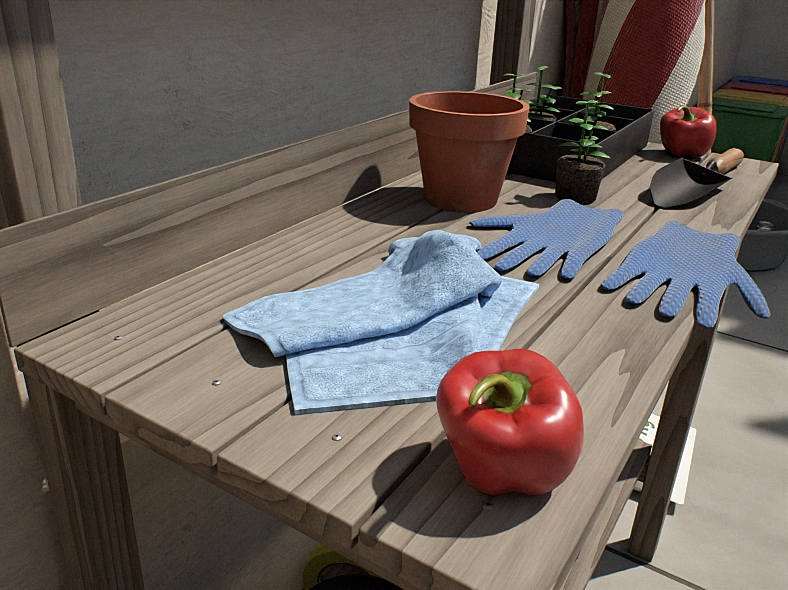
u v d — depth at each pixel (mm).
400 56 1014
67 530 659
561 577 357
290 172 740
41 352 516
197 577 933
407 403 475
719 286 652
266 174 708
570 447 364
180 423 447
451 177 805
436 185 823
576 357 539
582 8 1483
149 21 644
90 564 658
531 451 358
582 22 1496
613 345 558
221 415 456
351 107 946
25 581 694
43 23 481
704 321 594
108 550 668
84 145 621
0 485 641
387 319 543
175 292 612
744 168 1055
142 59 648
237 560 1004
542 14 1415
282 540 1096
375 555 371
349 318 546
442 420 390
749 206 891
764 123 2954
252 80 775
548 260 682
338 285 623
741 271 685
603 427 460
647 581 1346
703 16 1379
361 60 937
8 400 625
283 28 795
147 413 455
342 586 867
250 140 798
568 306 617
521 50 1177
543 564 355
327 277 652
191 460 438
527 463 362
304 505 390
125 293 596
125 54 632
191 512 886
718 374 2033
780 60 3814
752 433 1783
